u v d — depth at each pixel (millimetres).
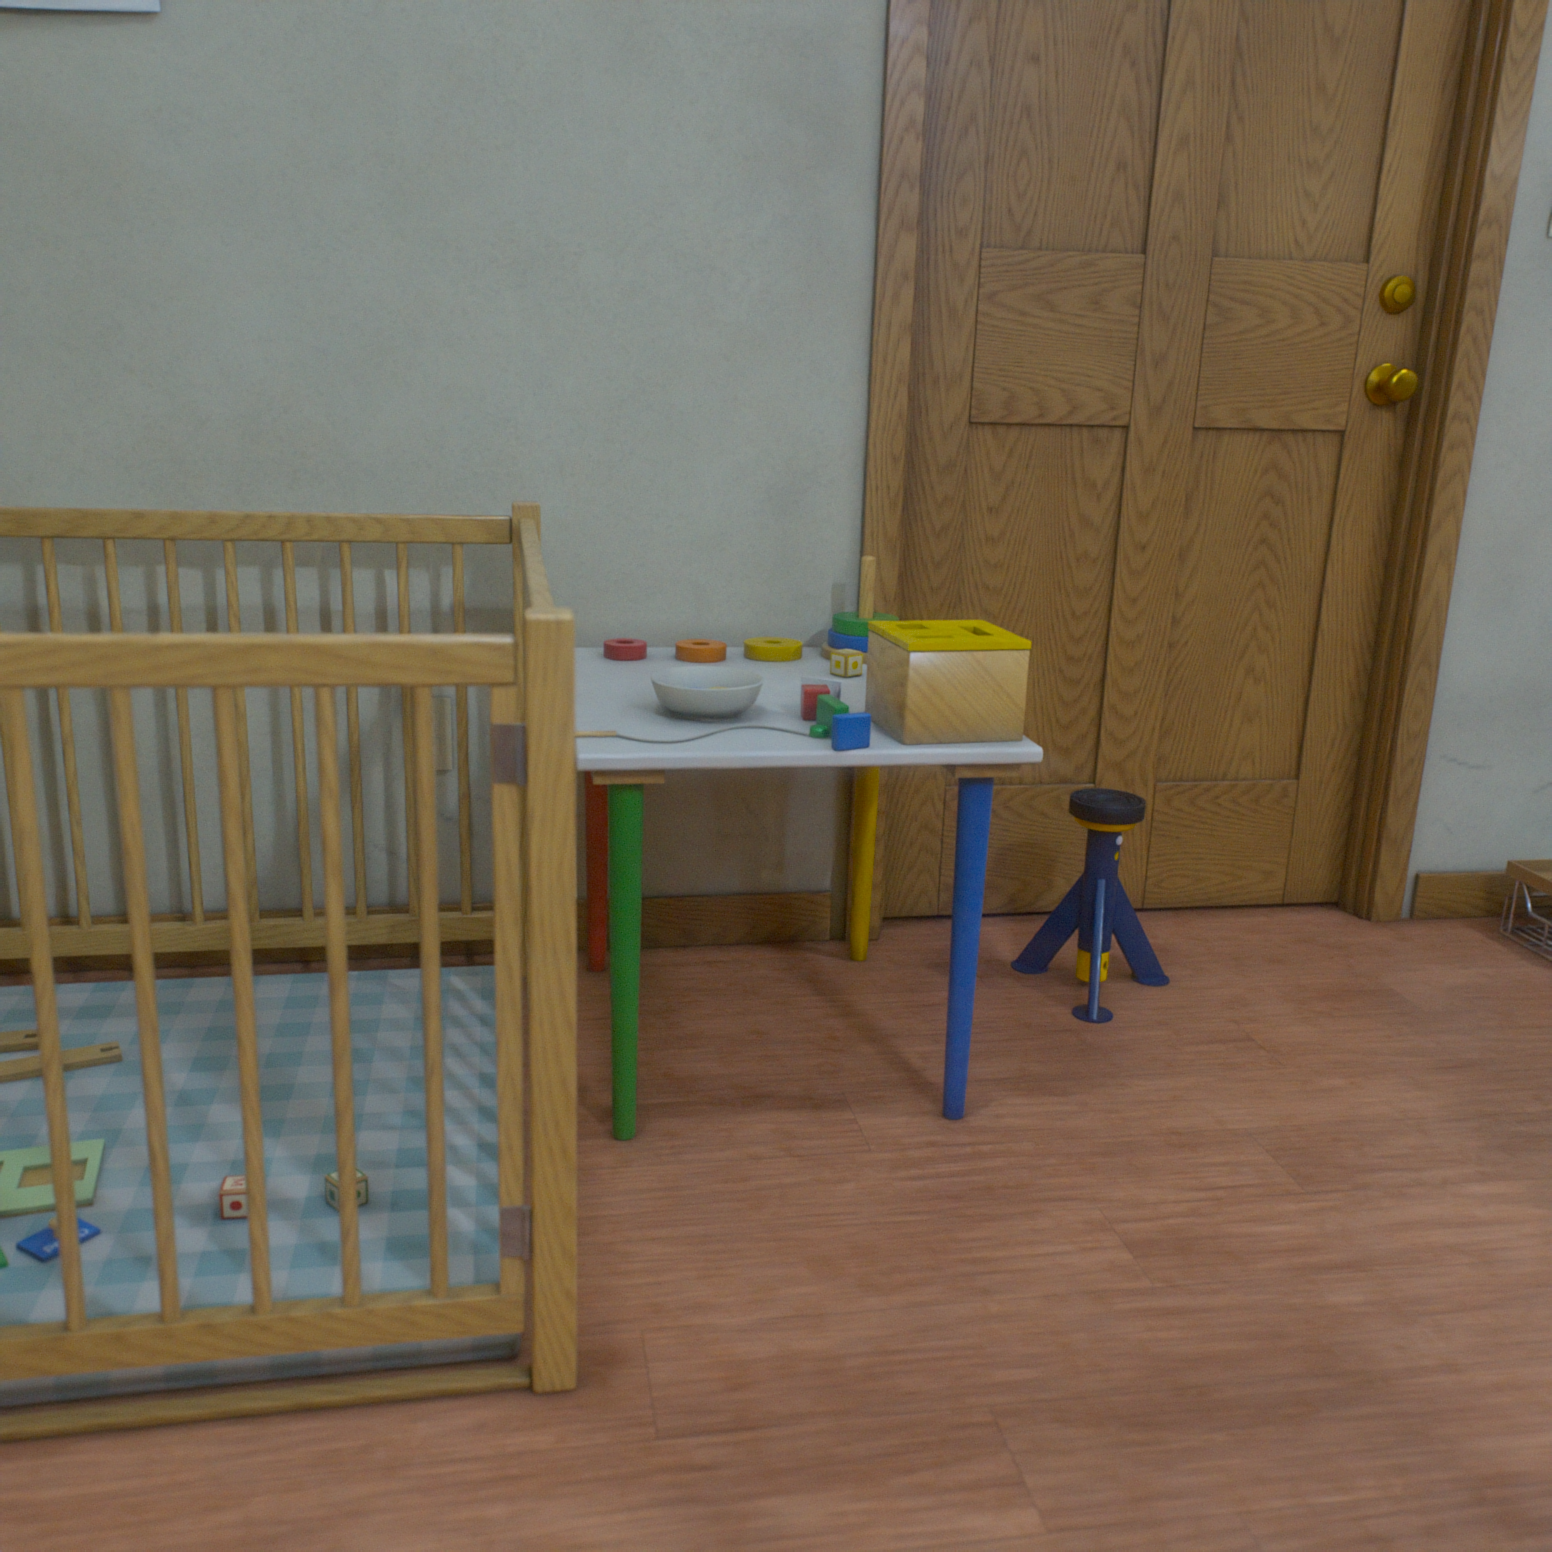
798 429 2232
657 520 2230
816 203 2150
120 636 1133
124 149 1979
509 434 2159
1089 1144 1831
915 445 2334
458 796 2196
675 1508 1232
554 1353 1350
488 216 2077
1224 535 2477
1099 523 2433
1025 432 2370
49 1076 1212
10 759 1143
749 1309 1490
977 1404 1366
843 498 2272
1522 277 2372
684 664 2124
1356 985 2345
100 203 1990
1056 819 2551
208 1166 1665
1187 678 2535
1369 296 2402
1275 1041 2136
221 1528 1200
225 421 2088
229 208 2018
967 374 2319
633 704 1864
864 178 2153
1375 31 2302
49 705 2147
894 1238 1619
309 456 2119
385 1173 1660
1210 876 2634
